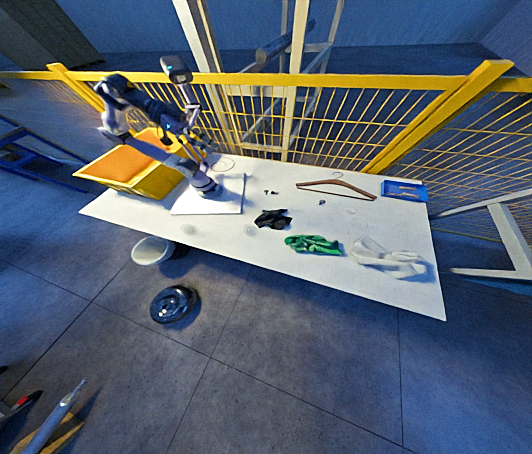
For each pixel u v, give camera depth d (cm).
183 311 95.9
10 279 129.1
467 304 100.0
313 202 66.2
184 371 90.3
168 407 82.7
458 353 87.5
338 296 107.1
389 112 250.0
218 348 95.3
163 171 67.4
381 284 46.8
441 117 45.0
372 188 68.6
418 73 341.4
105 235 148.3
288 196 69.0
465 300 101.3
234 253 55.3
